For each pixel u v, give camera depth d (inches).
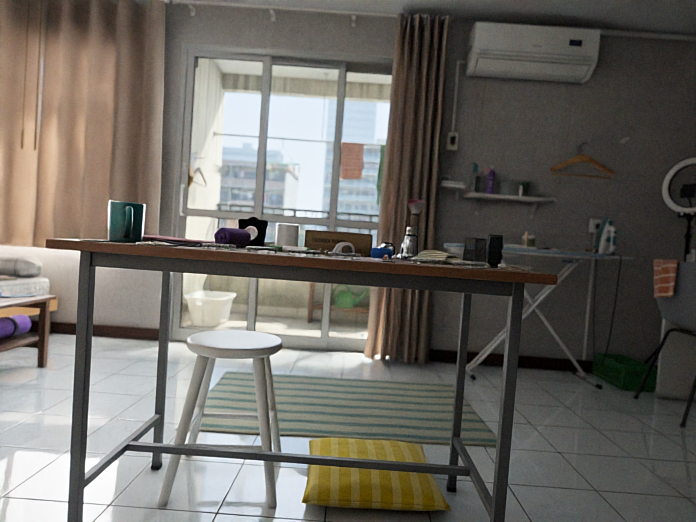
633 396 110.75
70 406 80.07
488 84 129.13
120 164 124.11
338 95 132.21
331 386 101.23
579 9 119.37
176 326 133.48
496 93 129.20
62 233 125.14
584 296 131.02
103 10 123.59
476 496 59.86
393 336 124.31
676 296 98.17
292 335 135.18
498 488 42.06
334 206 133.38
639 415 96.97
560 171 129.81
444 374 118.48
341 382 104.40
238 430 74.36
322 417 82.81
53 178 127.22
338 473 56.39
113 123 123.89
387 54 129.12
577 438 81.93
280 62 132.07
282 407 86.37
